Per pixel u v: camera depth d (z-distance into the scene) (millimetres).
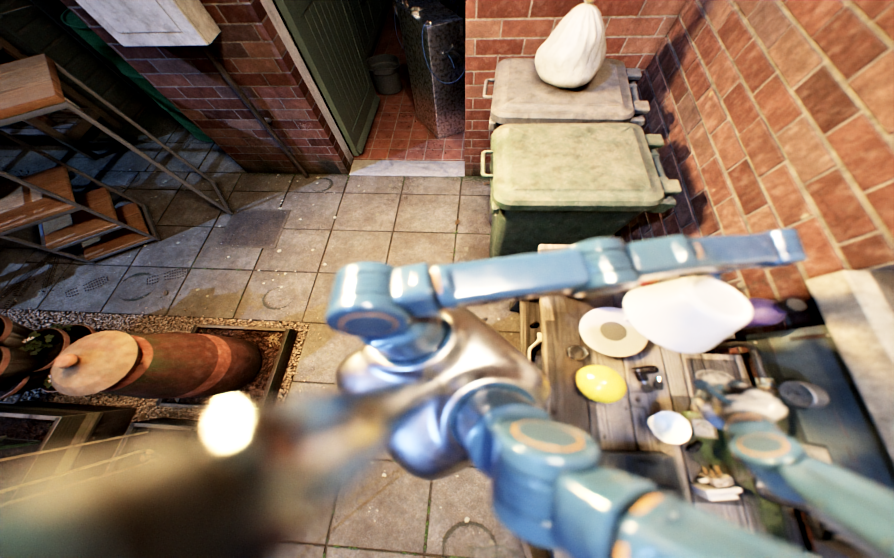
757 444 350
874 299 541
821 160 653
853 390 558
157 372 1090
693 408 718
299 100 1657
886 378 502
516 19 1222
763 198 779
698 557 183
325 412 96
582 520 233
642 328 543
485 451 367
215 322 1784
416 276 373
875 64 573
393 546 1287
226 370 1344
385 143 2411
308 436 76
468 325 557
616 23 1217
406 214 2085
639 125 1106
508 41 1305
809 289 662
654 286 565
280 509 69
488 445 362
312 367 1641
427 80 1984
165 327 1795
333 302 361
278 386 1581
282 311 1797
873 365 519
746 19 871
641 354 798
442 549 1277
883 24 566
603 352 787
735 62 894
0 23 1881
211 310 1818
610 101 1060
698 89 1039
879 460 517
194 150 2467
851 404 559
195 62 1474
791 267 698
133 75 1943
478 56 1374
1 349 1192
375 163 2311
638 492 239
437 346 502
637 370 766
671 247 381
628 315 566
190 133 2565
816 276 647
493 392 451
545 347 816
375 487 1383
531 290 372
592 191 892
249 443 73
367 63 2515
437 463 463
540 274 376
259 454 71
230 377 1378
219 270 1942
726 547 190
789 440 340
